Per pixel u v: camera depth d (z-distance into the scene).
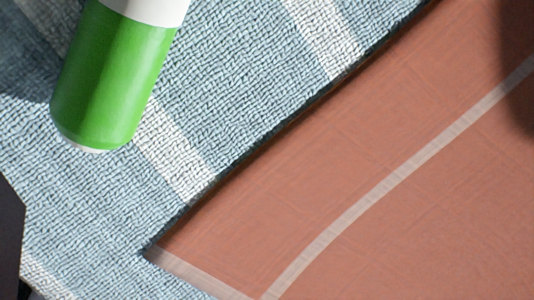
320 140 0.181
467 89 0.188
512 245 0.215
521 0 0.182
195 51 0.163
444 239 0.206
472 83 0.188
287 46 0.169
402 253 0.204
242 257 0.188
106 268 0.179
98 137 0.147
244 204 0.182
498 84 0.190
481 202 0.204
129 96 0.145
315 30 0.170
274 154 0.179
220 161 0.176
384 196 0.194
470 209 0.204
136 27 0.140
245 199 0.182
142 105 0.149
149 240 0.179
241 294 0.192
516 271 0.221
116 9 0.139
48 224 0.170
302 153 0.181
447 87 0.186
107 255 0.178
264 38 0.167
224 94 0.170
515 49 0.187
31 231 0.169
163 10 0.140
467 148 0.196
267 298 0.195
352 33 0.173
